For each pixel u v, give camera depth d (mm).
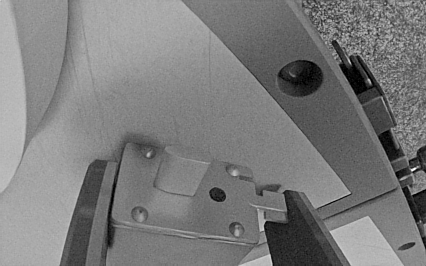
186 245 89
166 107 82
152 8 57
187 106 83
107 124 83
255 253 167
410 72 824
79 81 69
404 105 939
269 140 99
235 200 98
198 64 73
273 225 114
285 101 86
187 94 80
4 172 59
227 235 89
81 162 94
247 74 77
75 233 59
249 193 102
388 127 121
